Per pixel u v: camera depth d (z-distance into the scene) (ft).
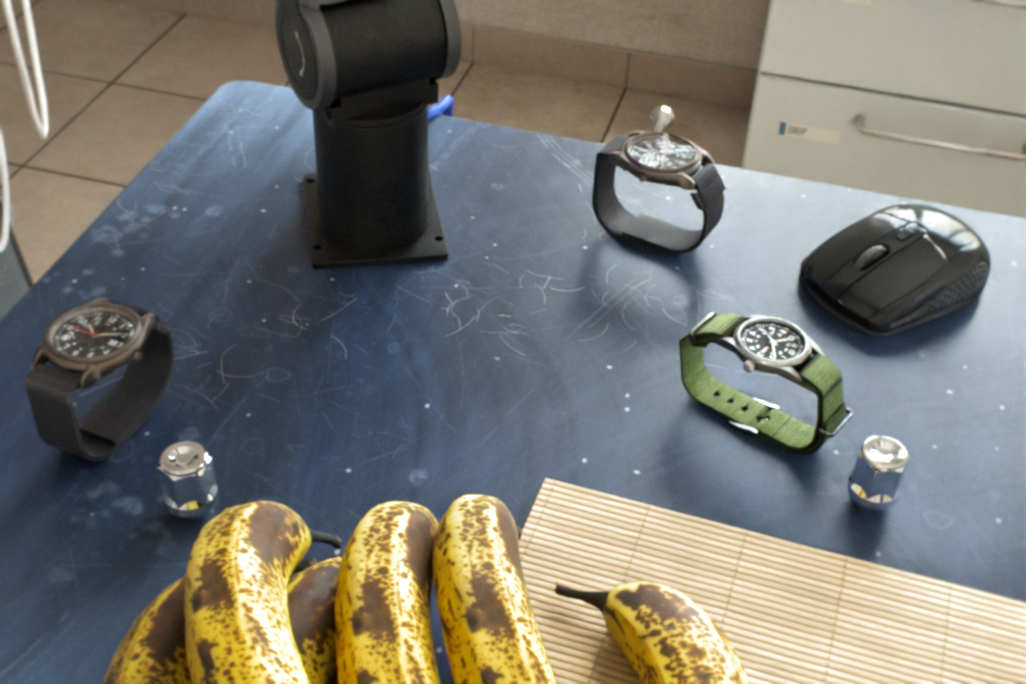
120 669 1.633
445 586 1.638
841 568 1.935
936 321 2.416
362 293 2.411
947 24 5.609
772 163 6.243
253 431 2.124
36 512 1.973
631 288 2.455
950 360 2.332
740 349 2.057
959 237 2.425
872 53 5.777
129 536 1.945
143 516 1.976
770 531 2.004
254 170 2.709
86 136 7.467
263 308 2.366
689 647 1.678
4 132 7.466
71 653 1.782
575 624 1.837
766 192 2.724
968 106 5.841
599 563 1.924
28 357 2.239
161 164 2.712
